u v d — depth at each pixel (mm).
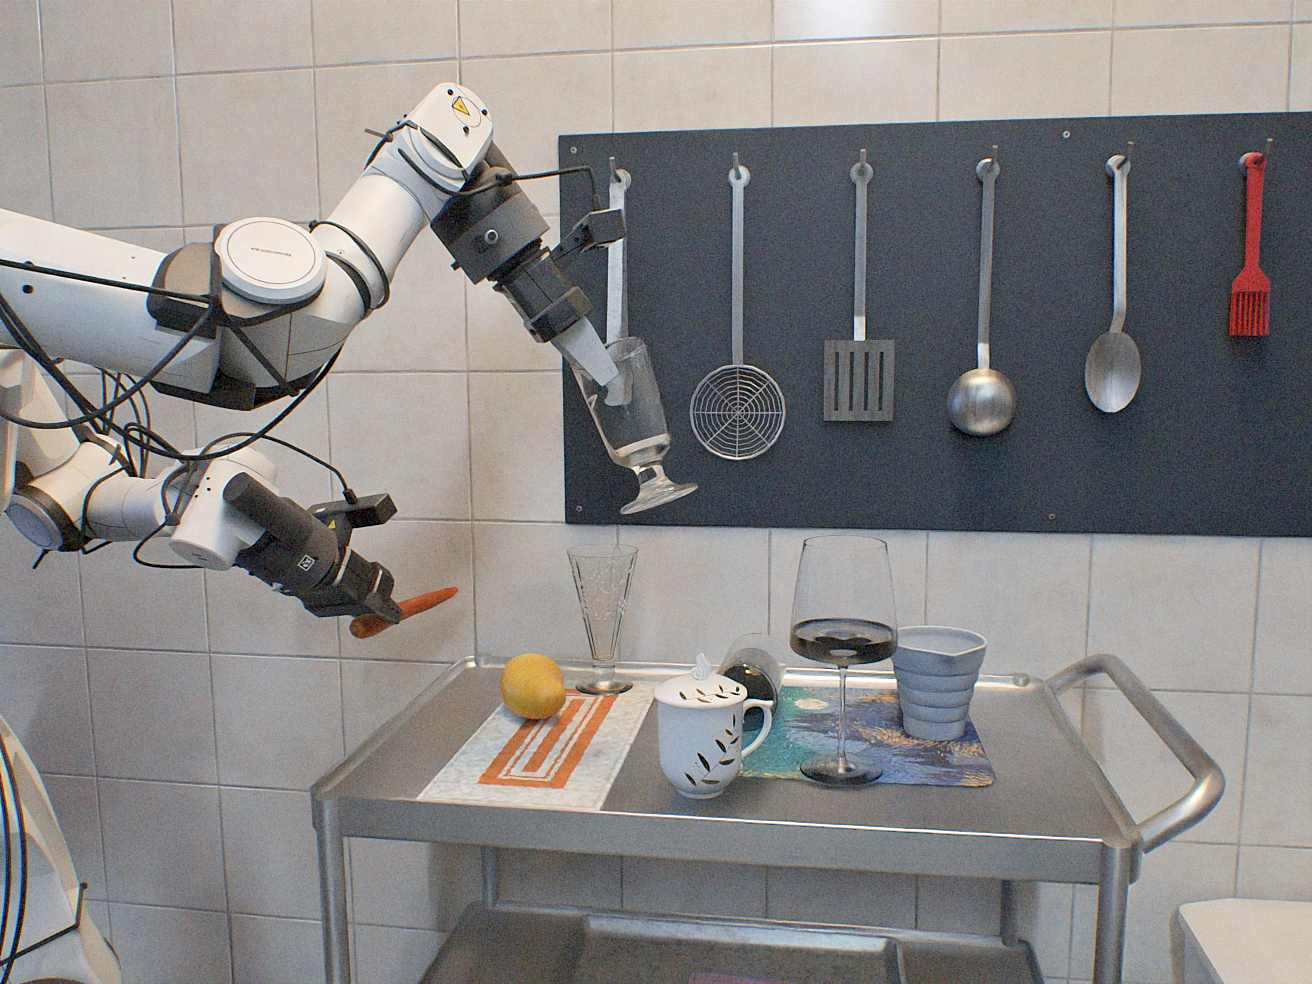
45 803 1051
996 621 1381
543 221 989
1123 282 1268
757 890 1478
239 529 1100
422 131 894
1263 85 1251
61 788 1629
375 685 1525
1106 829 928
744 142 1347
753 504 1405
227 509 1092
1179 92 1266
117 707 1595
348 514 1246
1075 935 1418
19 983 973
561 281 975
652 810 977
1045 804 980
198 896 1616
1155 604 1347
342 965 996
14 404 891
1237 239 1274
